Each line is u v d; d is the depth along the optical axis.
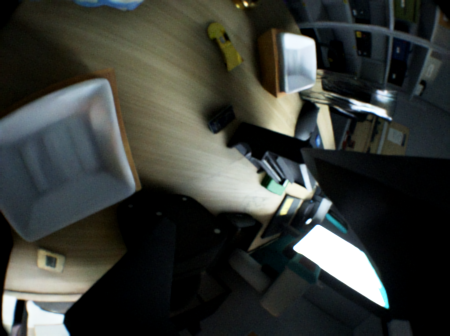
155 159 0.156
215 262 0.252
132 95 0.113
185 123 0.162
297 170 0.189
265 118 0.251
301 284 0.172
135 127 0.128
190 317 0.773
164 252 0.074
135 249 0.061
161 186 0.174
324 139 0.578
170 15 0.092
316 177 0.058
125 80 0.102
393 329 0.427
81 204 0.081
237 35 0.147
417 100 0.961
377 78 1.332
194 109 0.162
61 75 0.061
